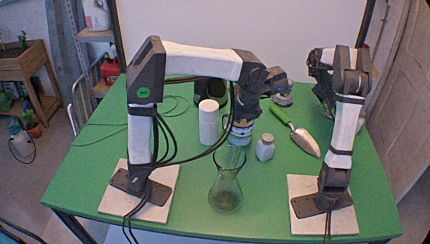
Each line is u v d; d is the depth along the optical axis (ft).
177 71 1.694
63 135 6.818
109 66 5.383
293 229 2.158
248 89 2.014
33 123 6.519
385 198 2.390
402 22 4.680
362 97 1.905
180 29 3.757
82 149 2.934
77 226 2.889
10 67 5.590
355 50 2.002
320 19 3.378
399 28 4.798
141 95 1.654
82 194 2.451
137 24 3.760
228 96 3.781
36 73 7.188
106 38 4.534
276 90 2.081
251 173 2.717
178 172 2.671
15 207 4.871
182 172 2.721
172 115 3.411
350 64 1.901
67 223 2.738
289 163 2.819
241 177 2.677
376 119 6.196
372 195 2.437
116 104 3.618
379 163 2.778
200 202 2.442
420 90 4.056
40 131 6.679
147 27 3.781
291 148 2.995
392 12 4.640
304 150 2.928
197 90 3.390
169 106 3.588
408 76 4.606
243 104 2.240
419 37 4.101
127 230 4.046
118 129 3.217
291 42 3.686
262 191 2.540
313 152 2.933
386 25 4.883
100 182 2.582
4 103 6.883
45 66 6.730
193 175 2.693
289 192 2.469
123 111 3.497
